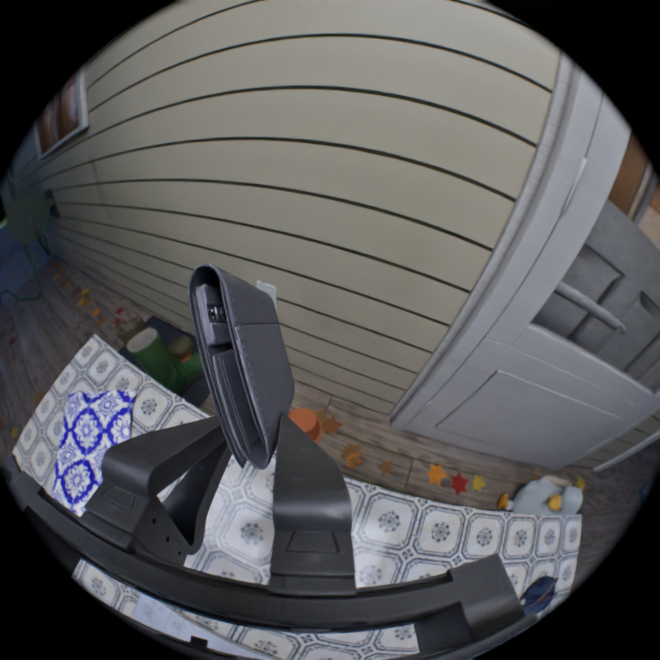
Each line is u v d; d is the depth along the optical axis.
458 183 0.366
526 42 0.123
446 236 0.446
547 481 0.637
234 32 0.241
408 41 0.211
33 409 0.674
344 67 0.280
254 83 0.334
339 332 0.761
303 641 0.105
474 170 0.337
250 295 0.123
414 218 0.448
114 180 0.632
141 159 0.537
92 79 0.297
